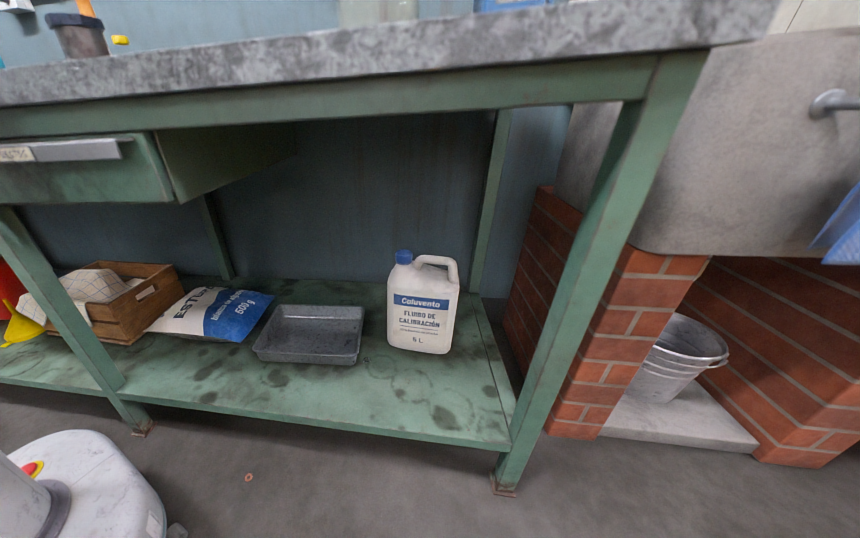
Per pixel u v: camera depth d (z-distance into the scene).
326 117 0.356
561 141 0.874
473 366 0.794
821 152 0.395
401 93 0.330
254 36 0.875
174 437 0.876
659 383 0.793
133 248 1.382
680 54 0.274
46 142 0.419
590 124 0.668
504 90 0.312
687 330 0.838
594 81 0.296
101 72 0.354
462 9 0.765
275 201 1.134
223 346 0.919
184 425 0.909
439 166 0.967
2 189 0.501
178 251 1.344
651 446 0.778
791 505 0.653
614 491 0.695
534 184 0.945
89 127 0.416
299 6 0.821
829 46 0.345
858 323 0.578
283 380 0.789
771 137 0.396
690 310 0.920
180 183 0.474
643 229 0.509
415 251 1.137
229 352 0.894
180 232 1.288
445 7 0.769
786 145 0.398
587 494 0.693
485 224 0.966
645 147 0.314
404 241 1.124
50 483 0.530
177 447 0.849
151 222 1.288
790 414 0.674
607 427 0.787
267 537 0.657
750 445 0.732
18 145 0.413
